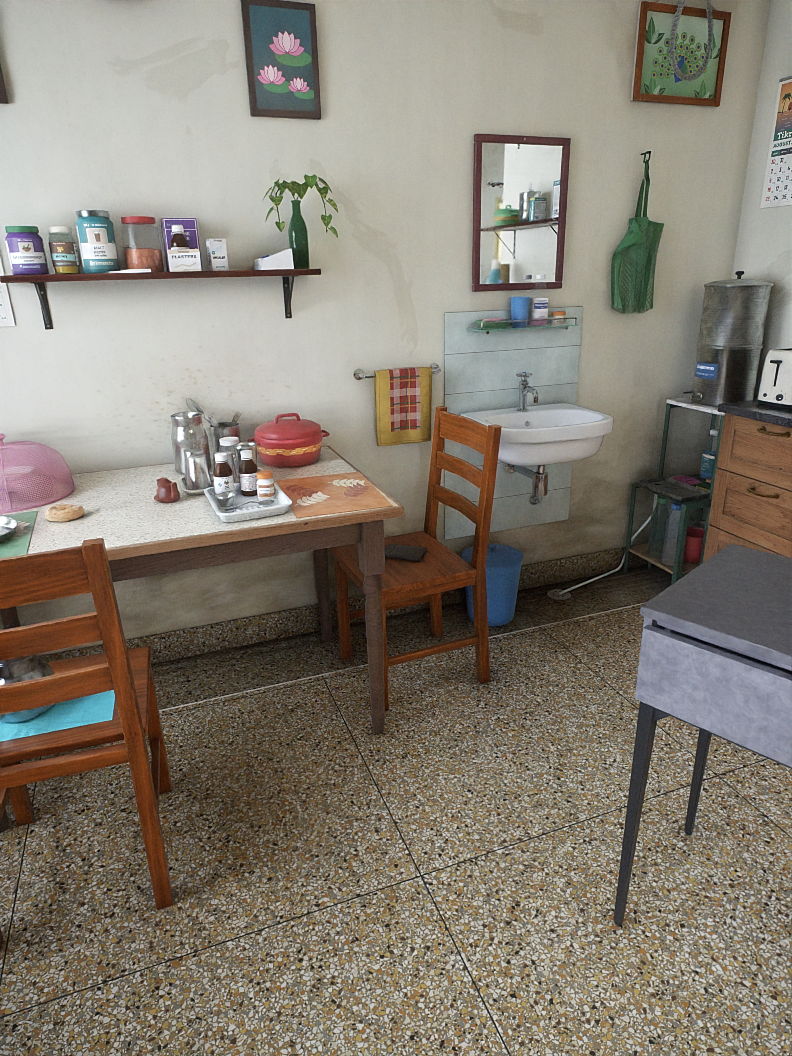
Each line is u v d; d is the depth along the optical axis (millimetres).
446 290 2469
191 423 2120
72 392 2143
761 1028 1268
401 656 2178
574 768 1939
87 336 2107
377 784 1897
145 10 1898
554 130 2420
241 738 2100
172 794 1879
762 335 2664
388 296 2401
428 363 2535
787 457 2285
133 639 2465
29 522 1756
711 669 1131
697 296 2867
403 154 2265
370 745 2054
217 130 2053
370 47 2127
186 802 1849
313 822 1771
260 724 2163
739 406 2419
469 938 1452
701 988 1340
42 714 1498
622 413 2925
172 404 2261
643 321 2812
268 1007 1325
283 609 2652
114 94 1935
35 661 1493
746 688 1096
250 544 1759
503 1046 1249
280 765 1980
